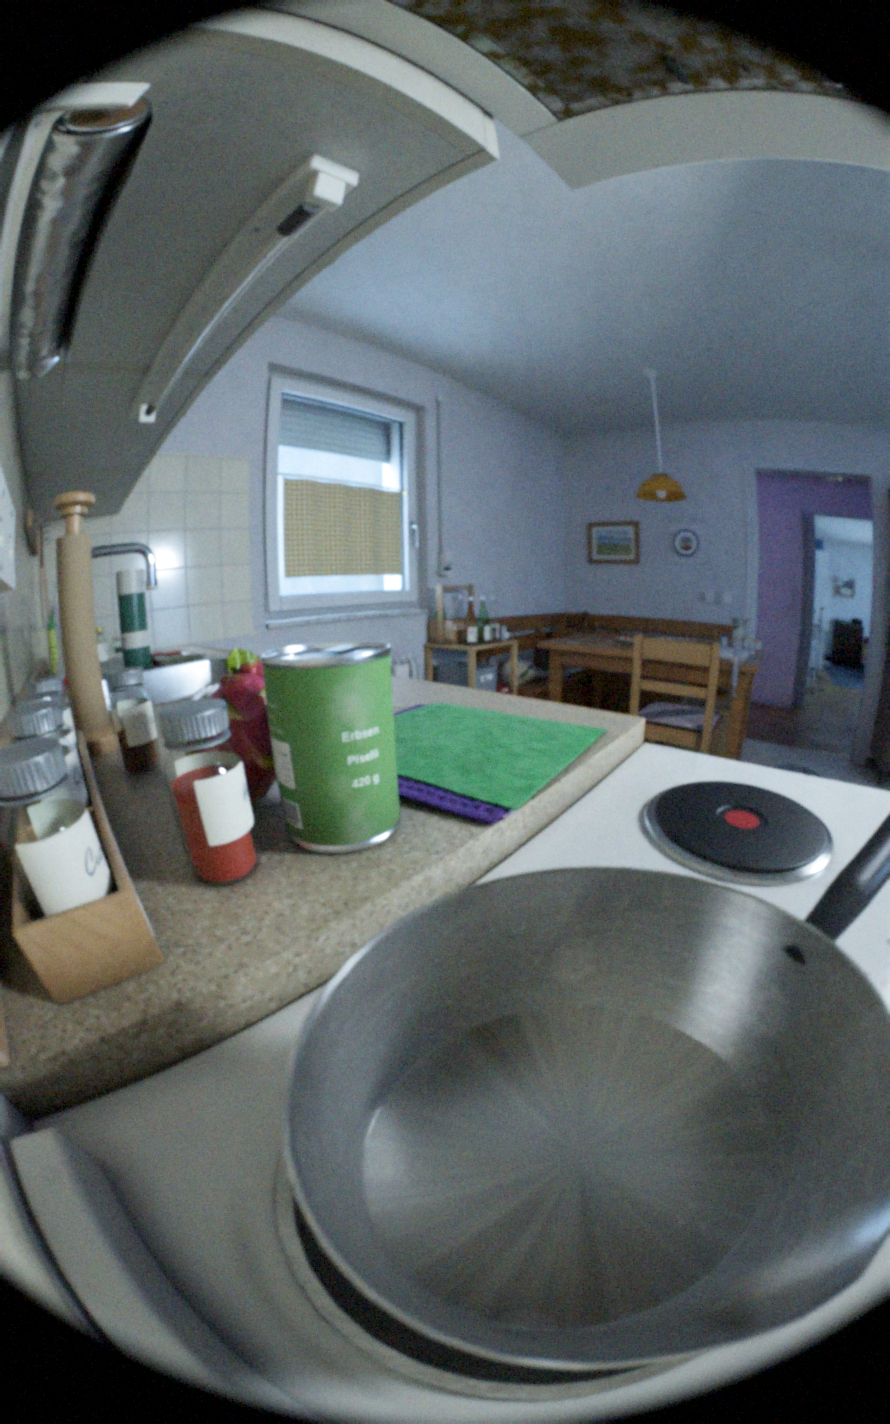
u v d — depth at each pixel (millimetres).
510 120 140
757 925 107
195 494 1413
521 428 2903
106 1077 95
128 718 323
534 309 1499
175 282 261
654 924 132
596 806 348
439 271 1221
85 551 369
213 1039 135
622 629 3379
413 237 994
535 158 576
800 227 530
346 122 109
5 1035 73
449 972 130
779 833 264
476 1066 125
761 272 867
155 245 191
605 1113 100
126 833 240
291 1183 77
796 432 2144
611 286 1242
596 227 881
